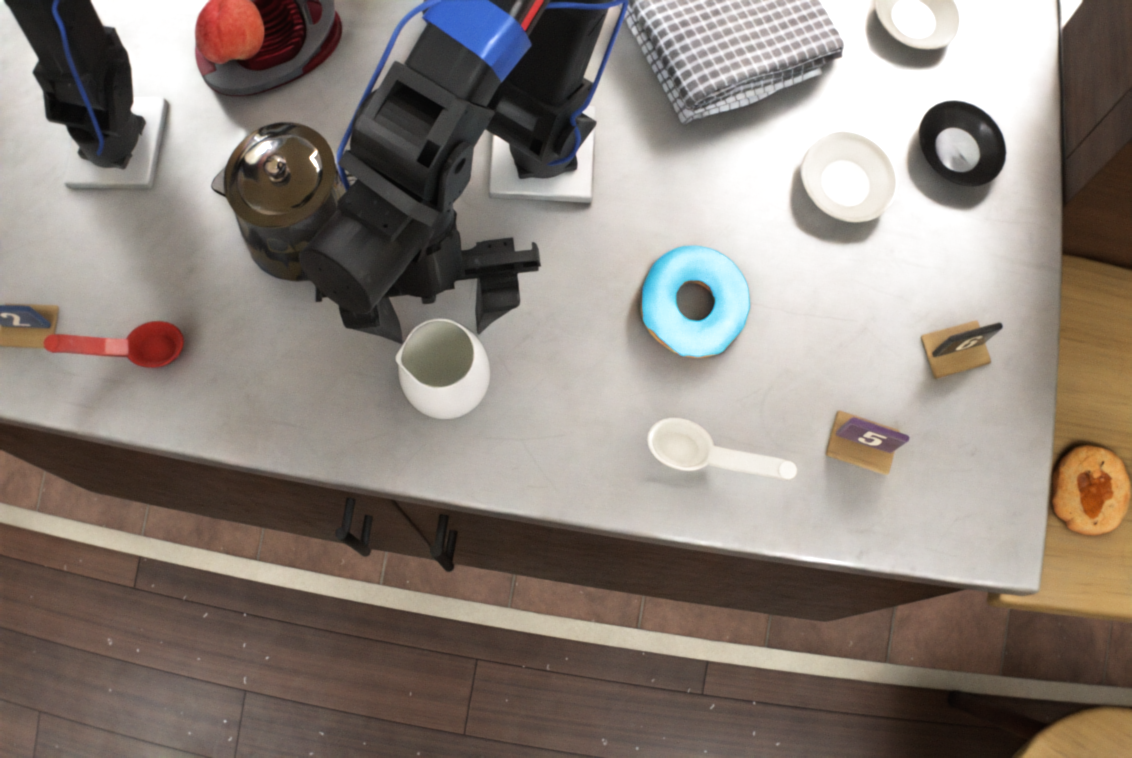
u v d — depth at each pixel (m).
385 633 1.838
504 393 1.055
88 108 0.975
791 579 1.262
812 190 1.084
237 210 0.962
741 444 1.047
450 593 1.854
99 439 1.048
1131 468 1.158
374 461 1.039
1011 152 1.117
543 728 1.808
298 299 1.072
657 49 1.076
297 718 1.805
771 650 1.836
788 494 1.037
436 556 1.167
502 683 1.823
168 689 1.810
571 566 1.494
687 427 1.039
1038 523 1.033
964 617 1.852
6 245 1.082
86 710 1.797
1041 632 1.846
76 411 1.045
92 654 1.819
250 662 1.823
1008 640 1.843
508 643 1.838
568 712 1.814
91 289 1.072
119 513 1.873
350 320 0.925
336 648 1.831
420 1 1.144
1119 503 1.128
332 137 1.109
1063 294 1.200
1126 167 0.999
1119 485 1.132
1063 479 1.134
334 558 1.864
